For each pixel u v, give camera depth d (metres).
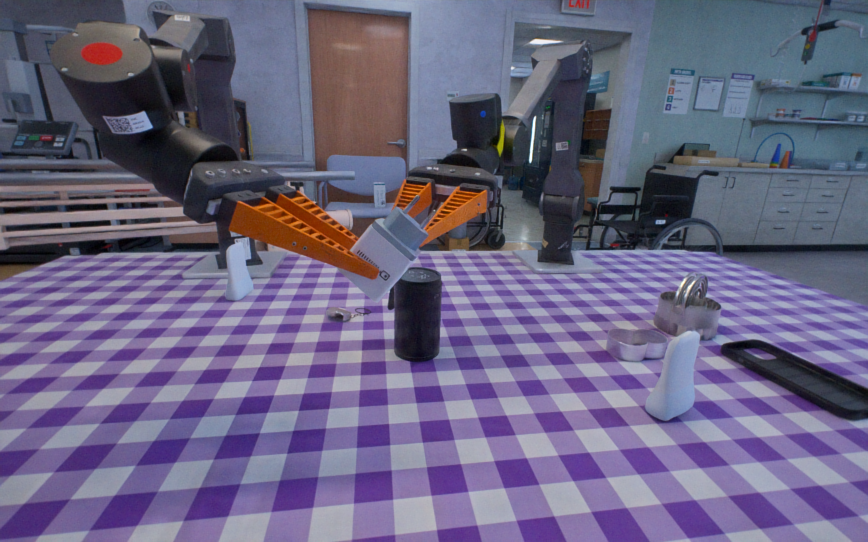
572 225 0.887
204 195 0.299
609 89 6.335
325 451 0.355
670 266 0.948
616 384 0.472
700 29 4.144
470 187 0.446
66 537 0.272
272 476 0.327
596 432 0.392
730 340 0.592
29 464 0.329
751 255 4.402
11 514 0.287
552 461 0.354
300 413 0.402
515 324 0.616
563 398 0.442
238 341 0.534
